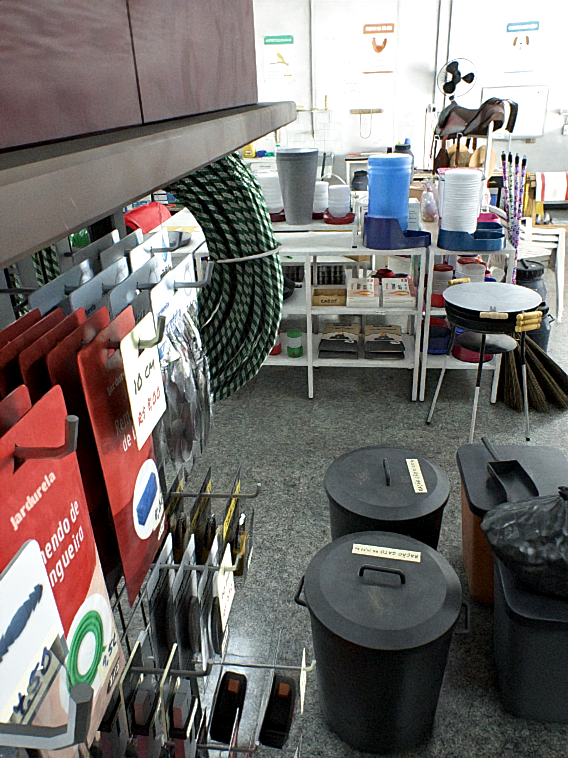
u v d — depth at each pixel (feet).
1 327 1.366
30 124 0.451
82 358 0.902
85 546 0.847
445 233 10.490
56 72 0.487
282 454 10.505
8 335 1.022
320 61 27.136
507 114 27.008
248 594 7.633
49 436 0.776
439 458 10.184
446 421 11.273
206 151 0.701
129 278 1.254
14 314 1.465
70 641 0.799
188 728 1.392
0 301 1.359
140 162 0.499
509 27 25.573
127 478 1.041
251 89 1.287
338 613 5.176
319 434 11.052
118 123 0.610
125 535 1.061
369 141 28.357
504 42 25.844
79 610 0.823
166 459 10.522
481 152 15.473
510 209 10.556
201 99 0.907
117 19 0.602
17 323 1.048
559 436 10.638
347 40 26.620
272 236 2.079
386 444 10.649
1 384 0.929
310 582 5.575
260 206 2.001
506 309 8.648
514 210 10.399
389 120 27.834
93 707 0.877
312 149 10.840
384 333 12.266
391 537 6.005
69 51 0.507
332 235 11.992
